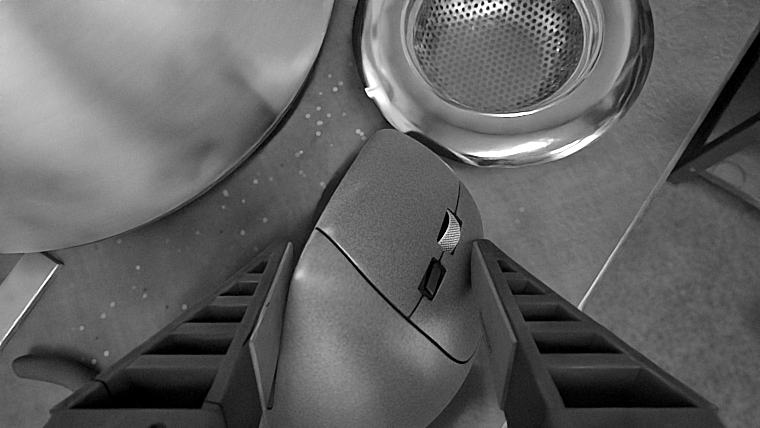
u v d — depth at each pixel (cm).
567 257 17.9
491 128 16.6
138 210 15.6
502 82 19.7
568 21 18.9
